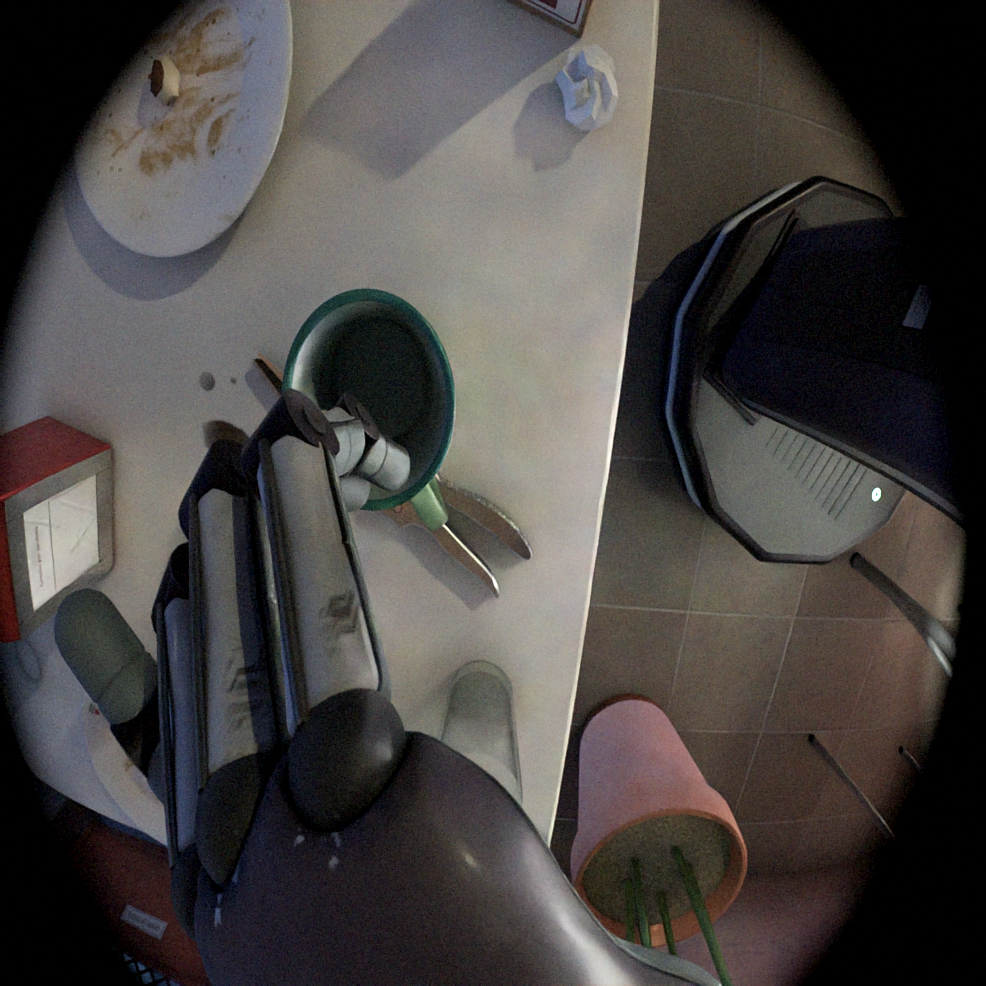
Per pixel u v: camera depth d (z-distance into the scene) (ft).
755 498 2.713
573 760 4.450
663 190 2.982
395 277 1.016
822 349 1.655
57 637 0.293
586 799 3.526
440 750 0.194
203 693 0.224
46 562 1.011
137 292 1.062
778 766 4.322
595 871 3.249
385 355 1.035
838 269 1.719
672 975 0.202
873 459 1.418
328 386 0.968
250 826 0.185
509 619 1.247
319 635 0.204
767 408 2.123
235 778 0.193
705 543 3.696
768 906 4.474
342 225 0.991
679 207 3.003
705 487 2.730
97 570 1.220
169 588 0.311
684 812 2.874
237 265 1.030
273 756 0.210
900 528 3.506
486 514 1.120
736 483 2.697
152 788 0.302
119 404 1.154
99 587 1.340
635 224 0.947
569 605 1.220
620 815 3.010
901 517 3.478
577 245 0.968
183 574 0.316
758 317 2.240
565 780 4.534
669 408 2.863
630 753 3.479
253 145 0.893
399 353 1.039
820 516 2.709
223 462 0.308
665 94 2.799
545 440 1.097
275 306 1.053
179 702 0.273
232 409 1.135
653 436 3.481
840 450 1.679
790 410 1.846
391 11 0.855
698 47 2.682
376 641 0.215
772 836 4.620
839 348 1.560
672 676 4.087
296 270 1.026
